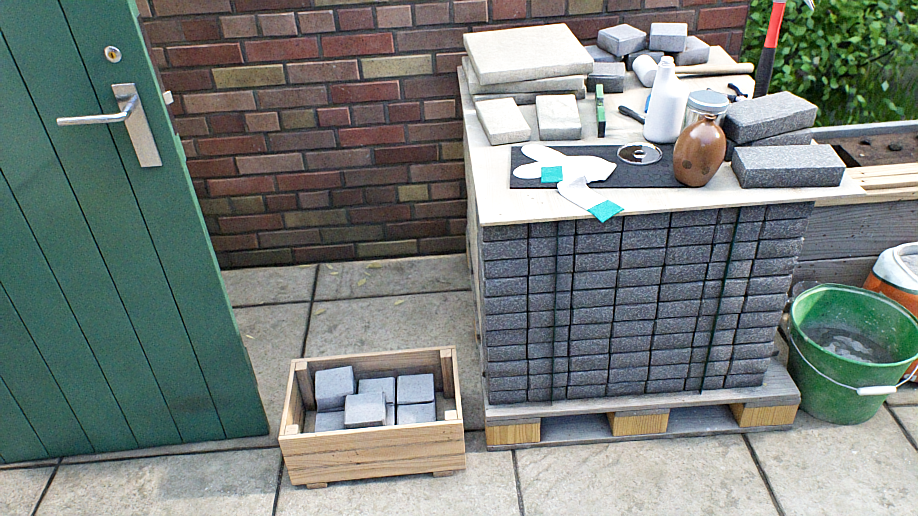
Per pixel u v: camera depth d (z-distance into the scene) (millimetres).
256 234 2512
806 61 2989
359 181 2400
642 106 1843
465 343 2213
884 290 1954
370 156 2351
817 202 1986
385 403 1815
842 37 3085
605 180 1549
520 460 1848
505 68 1827
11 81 1326
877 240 2093
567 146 1683
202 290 1644
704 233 1523
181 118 2240
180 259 1588
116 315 1665
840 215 2033
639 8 2106
